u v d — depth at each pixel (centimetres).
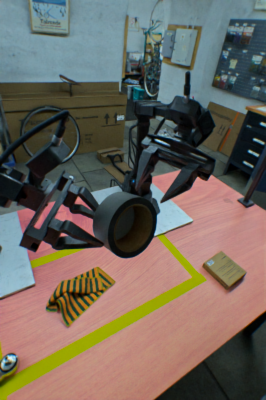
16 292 65.1
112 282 70.4
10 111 231.5
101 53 266.9
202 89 363.0
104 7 239.7
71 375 51.1
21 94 245.4
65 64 256.7
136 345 57.1
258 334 132.9
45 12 216.1
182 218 96.6
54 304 63.3
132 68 878.1
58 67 254.8
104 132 297.6
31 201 33.3
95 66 272.4
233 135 320.2
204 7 298.5
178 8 336.5
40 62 243.7
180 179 39.2
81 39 250.0
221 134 332.4
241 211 105.9
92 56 264.6
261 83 273.4
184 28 332.9
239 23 285.0
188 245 85.8
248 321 64.5
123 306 64.8
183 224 93.7
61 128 26.6
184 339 59.2
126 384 50.7
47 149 26.8
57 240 32.8
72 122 269.3
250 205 109.5
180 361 55.2
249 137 244.6
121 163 284.3
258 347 127.3
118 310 63.8
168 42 358.3
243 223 99.0
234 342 128.2
